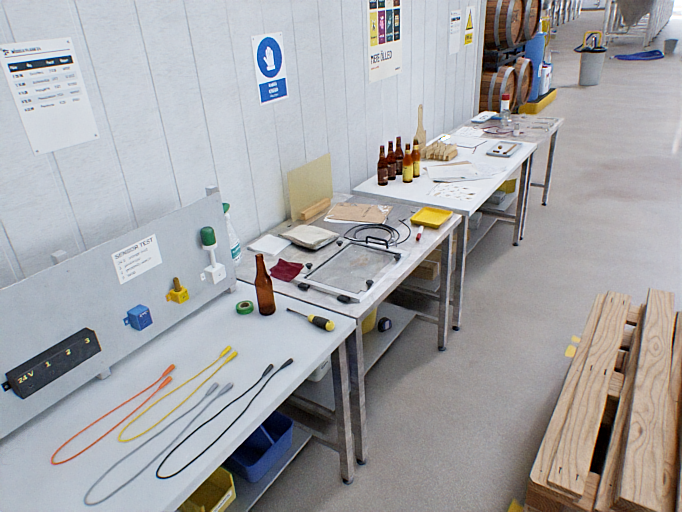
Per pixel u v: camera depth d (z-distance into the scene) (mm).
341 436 1888
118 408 1361
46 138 1435
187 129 1851
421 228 2224
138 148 1696
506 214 3807
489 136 3687
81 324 1366
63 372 1303
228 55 1938
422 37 3285
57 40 1402
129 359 1546
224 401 1362
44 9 1361
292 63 2262
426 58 3403
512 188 4127
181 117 1816
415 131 3509
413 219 2340
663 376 1738
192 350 1568
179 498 1118
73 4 1424
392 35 2947
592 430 1630
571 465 1518
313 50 2367
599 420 1665
